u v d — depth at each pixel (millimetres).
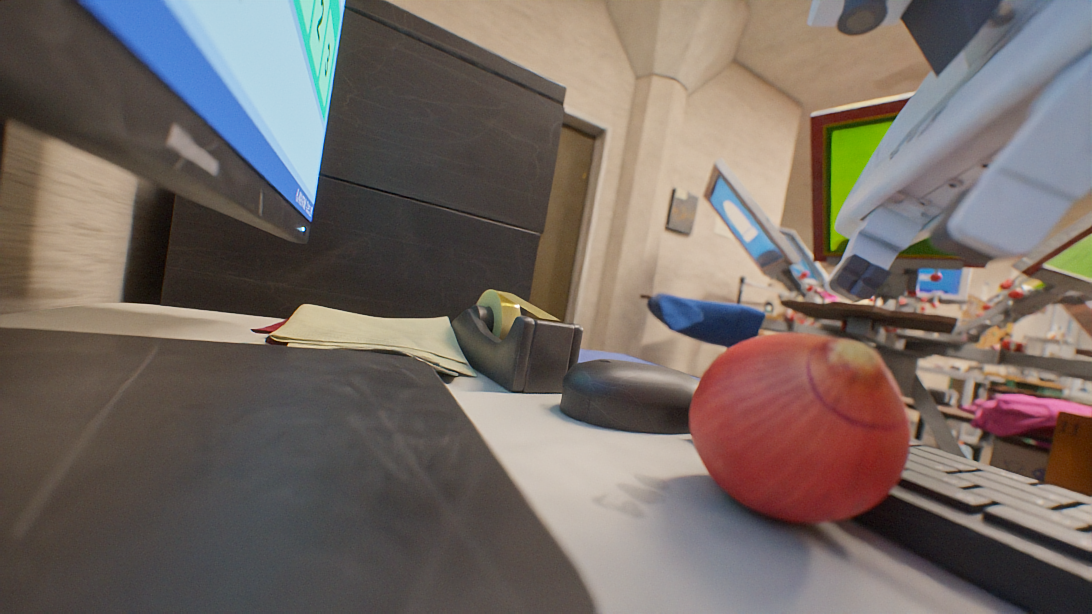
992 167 104
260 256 473
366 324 360
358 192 512
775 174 3435
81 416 105
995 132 132
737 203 1921
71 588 55
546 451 179
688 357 3186
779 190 3482
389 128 525
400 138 533
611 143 2645
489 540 82
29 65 60
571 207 2671
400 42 521
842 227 228
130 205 419
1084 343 8366
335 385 172
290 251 486
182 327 307
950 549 132
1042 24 113
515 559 78
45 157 303
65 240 337
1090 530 141
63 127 73
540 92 617
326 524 78
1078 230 1184
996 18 151
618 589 97
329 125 494
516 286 627
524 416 227
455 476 108
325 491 90
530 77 606
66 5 65
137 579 59
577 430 218
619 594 95
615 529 124
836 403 118
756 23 2680
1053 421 2079
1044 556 115
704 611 94
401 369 223
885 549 141
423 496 95
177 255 438
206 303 454
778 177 3458
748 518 147
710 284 3213
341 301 517
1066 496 172
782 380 127
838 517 128
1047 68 101
